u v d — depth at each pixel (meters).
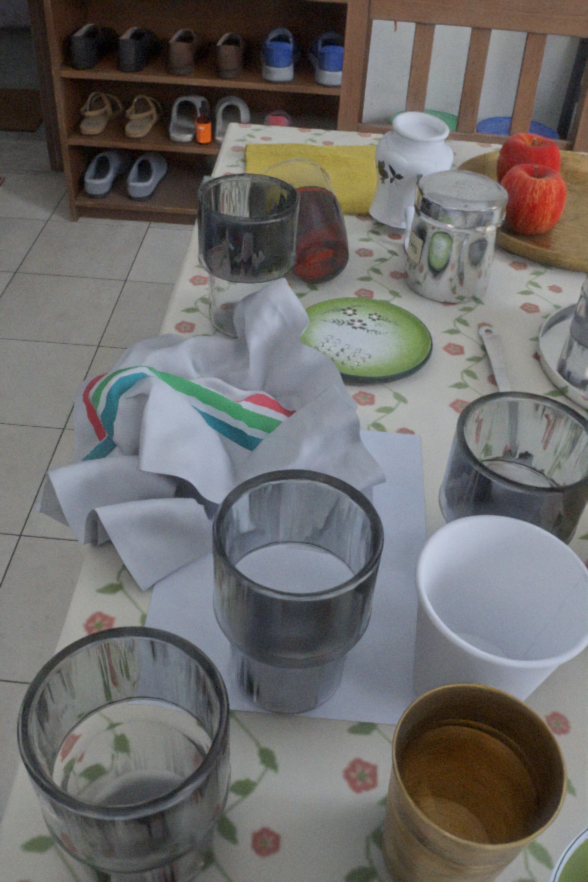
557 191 0.820
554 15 1.254
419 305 0.746
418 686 0.440
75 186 2.345
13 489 1.591
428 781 0.398
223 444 0.571
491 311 0.745
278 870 0.379
